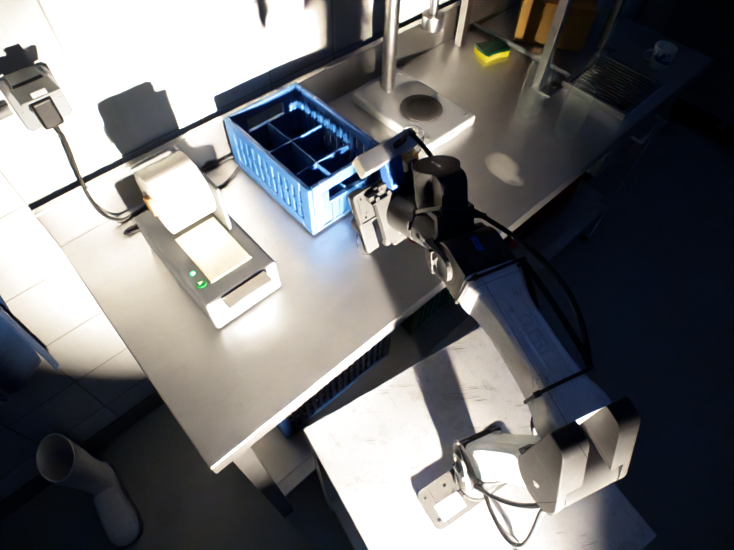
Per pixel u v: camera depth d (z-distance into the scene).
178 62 0.978
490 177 1.148
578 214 1.956
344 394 1.517
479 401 0.920
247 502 1.564
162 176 0.820
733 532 1.526
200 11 0.941
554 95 1.335
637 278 2.087
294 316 0.928
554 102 1.317
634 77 1.364
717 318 1.979
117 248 1.013
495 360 0.969
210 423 0.810
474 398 0.924
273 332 0.908
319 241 1.032
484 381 0.943
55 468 1.376
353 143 1.065
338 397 1.511
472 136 1.230
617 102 1.292
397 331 1.644
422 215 0.614
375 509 0.811
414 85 1.299
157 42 0.922
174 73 0.987
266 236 1.037
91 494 1.566
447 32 1.457
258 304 0.942
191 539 1.499
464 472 0.731
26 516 1.523
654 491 1.597
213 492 1.579
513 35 1.507
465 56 1.435
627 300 2.023
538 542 0.786
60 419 1.423
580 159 1.190
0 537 1.487
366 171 0.613
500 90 1.343
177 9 0.908
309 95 1.091
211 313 0.852
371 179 1.054
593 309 1.996
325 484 1.174
